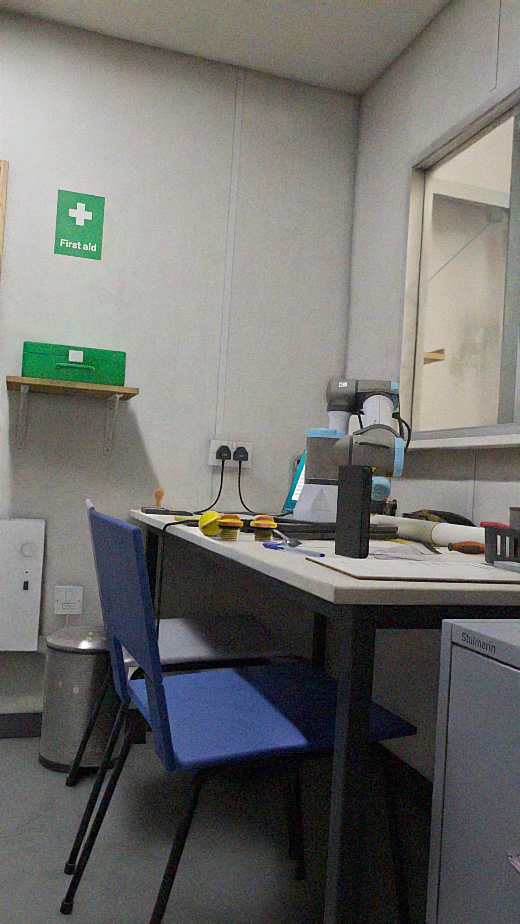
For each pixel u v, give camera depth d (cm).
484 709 79.9
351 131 275.5
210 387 258.8
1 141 237.6
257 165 264.2
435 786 87.8
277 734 119.0
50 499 242.1
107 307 247.9
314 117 270.9
